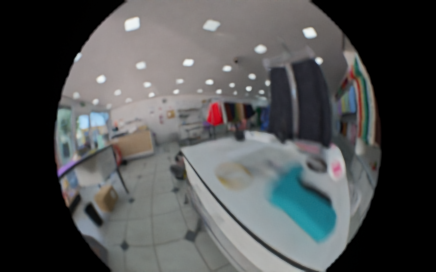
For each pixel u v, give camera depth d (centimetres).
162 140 471.5
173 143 453.7
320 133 28.5
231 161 27.8
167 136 483.6
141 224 56.9
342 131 144.6
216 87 452.8
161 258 28.6
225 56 185.3
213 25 80.1
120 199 80.2
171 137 496.4
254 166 21.9
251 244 8.8
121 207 66.9
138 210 74.8
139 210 75.4
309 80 25.4
